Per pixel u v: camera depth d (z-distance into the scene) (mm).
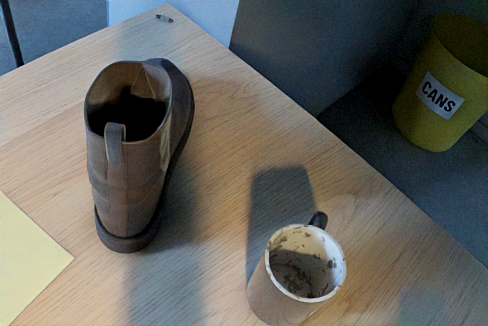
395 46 1932
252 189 570
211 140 602
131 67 407
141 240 468
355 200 594
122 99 437
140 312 451
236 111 642
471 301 538
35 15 1764
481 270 570
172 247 502
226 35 872
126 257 483
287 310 421
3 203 483
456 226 1567
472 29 1634
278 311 430
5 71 1552
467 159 1791
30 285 438
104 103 416
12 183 502
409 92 1675
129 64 403
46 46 1667
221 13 847
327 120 1736
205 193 552
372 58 1773
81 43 662
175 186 549
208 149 592
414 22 1836
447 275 554
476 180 1731
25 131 548
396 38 1848
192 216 530
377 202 600
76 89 606
